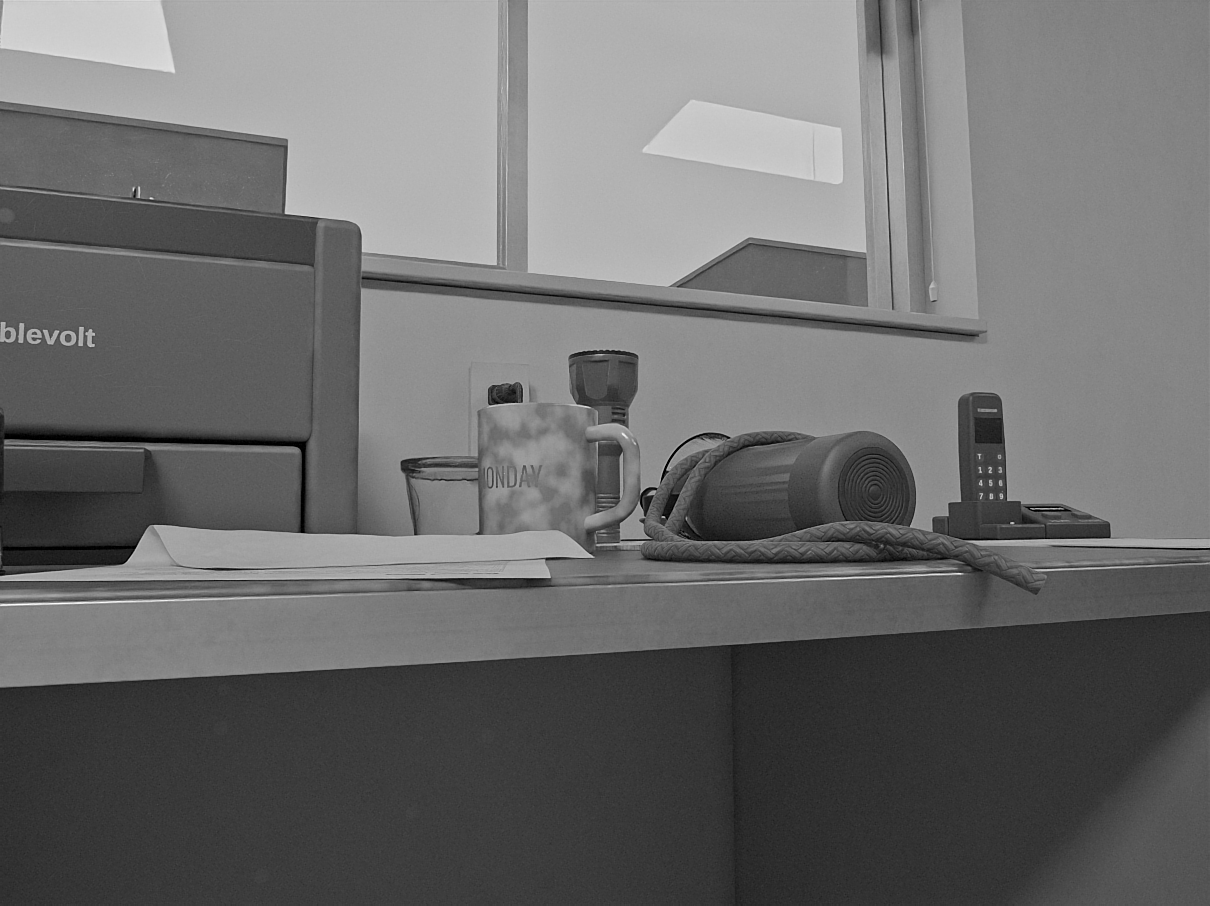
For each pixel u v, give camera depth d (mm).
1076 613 419
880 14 1486
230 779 856
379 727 911
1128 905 562
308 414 494
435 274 996
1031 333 1351
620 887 992
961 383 1291
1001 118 1366
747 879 1017
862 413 1221
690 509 609
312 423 495
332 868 883
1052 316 1371
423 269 991
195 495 467
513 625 318
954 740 714
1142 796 556
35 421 444
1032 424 1337
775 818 965
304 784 880
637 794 1009
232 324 482
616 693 1009
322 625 295
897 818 777
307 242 502
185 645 279
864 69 1473
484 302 1036
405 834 912
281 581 303
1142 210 1470
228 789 854
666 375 1115
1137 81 1494
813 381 1196
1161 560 448
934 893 730
